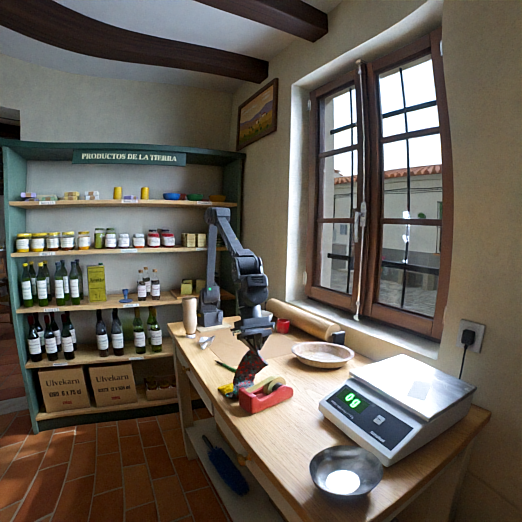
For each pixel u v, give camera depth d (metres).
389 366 0.764
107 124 1.740
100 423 1.647
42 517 1.014
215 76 1.853
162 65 1.424
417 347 0.929
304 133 1.517
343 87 1.253
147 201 1.686
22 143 1.233
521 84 0.543
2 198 6.121
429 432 0.526
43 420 1.459
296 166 1.517
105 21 1.140
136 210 1.935
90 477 1.197
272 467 0.511
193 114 2.046
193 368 0.963
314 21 1.089
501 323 0.634
